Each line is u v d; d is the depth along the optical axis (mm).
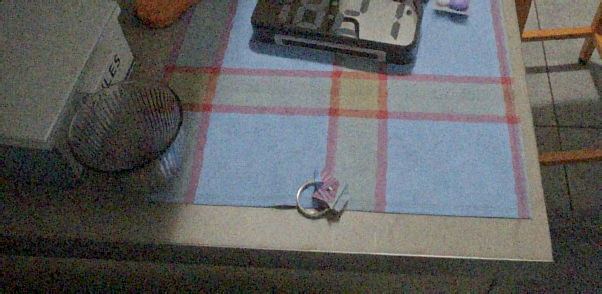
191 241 489
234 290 569
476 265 488
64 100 477
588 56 1684
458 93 572
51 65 498
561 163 1390
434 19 627
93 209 507
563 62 1717
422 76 585
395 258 485
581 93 1652
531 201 506
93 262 535
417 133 546
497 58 597
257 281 549
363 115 558
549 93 1653
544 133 1577
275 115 560
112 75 553
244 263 510
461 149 536
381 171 524
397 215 500
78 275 562
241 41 615
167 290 579
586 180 1494
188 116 561
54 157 479
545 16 1824
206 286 565
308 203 506
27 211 506
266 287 559
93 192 516
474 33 617
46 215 504
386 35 582
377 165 527
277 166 528
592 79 1680
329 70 591
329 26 590
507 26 623
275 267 513
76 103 497
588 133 1576
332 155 533
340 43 586
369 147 538
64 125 483
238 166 529
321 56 601
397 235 490
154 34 623
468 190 512
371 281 534
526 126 551
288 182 516
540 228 492
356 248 484
